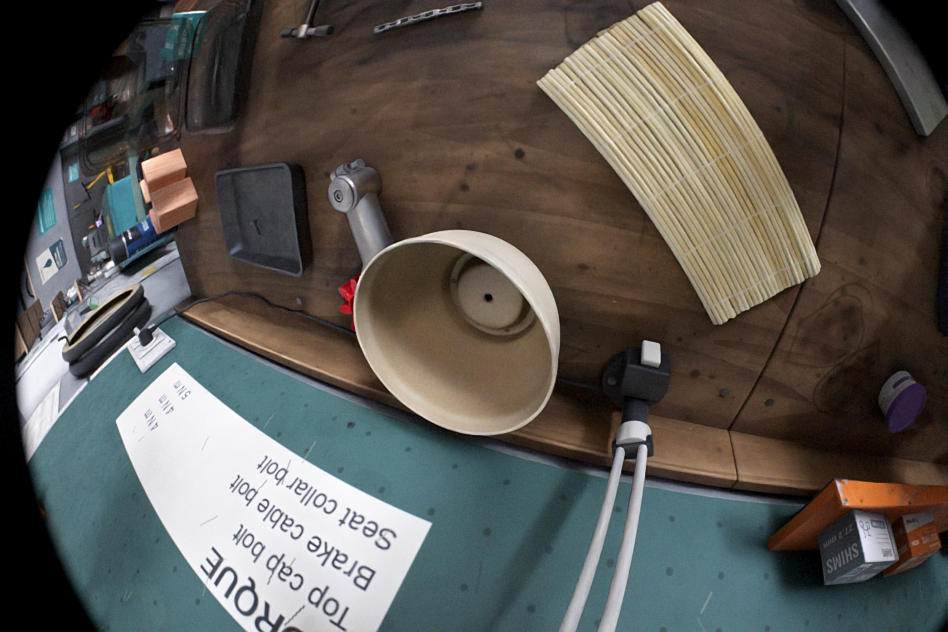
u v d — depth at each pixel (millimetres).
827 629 114
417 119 226
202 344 398
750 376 269
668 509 245
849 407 239
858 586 132
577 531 232
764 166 161
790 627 132
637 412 256
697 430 312
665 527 231
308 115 238
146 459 200
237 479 226
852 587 134
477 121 217
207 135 273
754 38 110
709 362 277
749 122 149
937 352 148
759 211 183
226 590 138
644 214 225
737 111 148
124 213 699
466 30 169
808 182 158
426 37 177
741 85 140
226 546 169
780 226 181
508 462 286
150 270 923
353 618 157
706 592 179
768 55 114
